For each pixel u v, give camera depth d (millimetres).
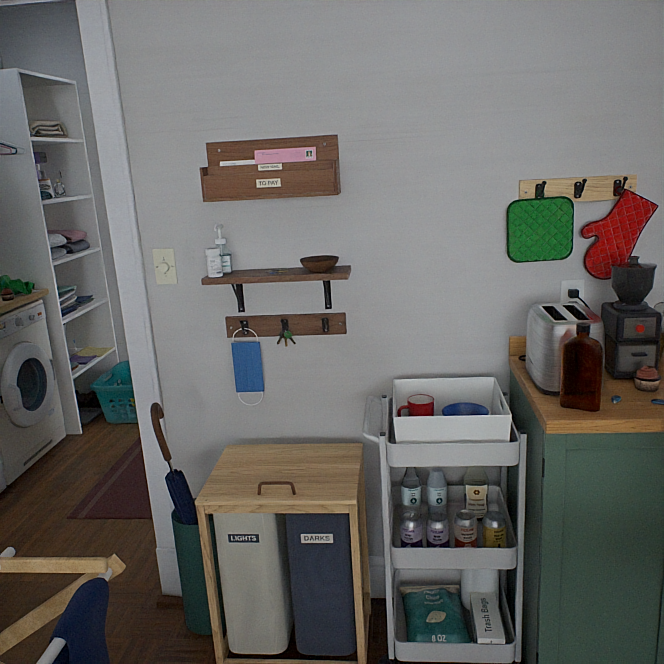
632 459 1560
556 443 1557
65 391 3816
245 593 1880
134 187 1999
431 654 1890
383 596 2298
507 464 1706
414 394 2015
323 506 1756
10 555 807
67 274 4283
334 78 1861
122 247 2038
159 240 2037
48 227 4207
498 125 1856
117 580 2485
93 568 775
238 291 2055
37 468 3467
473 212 1928
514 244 1906
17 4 1921
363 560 2165
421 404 1889
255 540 1825
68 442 3776
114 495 3123
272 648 1924
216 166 1904
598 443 1548
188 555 2089
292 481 1854
